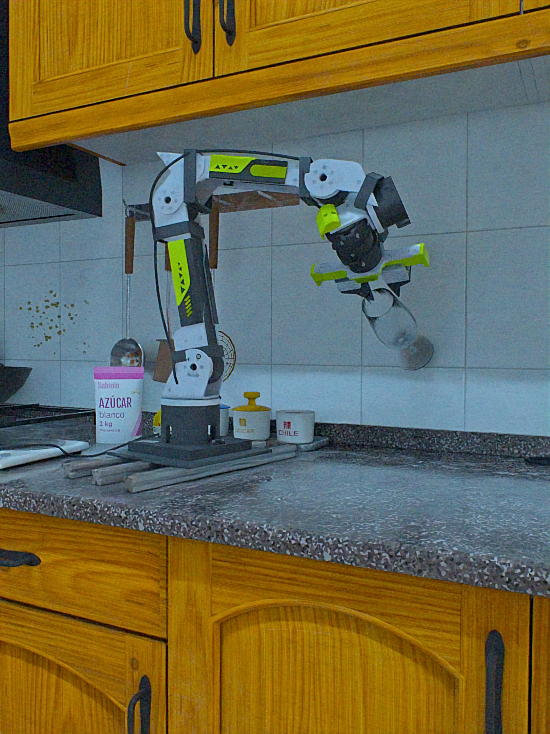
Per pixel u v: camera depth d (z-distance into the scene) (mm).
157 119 1070
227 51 1001
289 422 1198
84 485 876
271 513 733
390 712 652
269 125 1231
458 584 615
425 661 641
